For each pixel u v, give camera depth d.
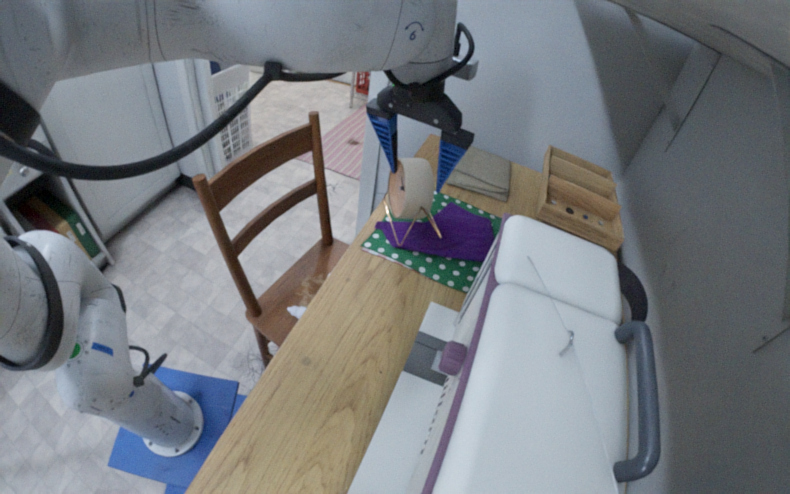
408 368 0.385
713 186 0.441
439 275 0.599
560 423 0.152
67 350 0.247
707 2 0.094
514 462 0.137
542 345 0.185
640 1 0.246
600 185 0.713
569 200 0.676
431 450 0.177
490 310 0.208
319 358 0.463
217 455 0.343
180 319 1.204
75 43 0.130
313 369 0.449
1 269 0.177
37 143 0.160
